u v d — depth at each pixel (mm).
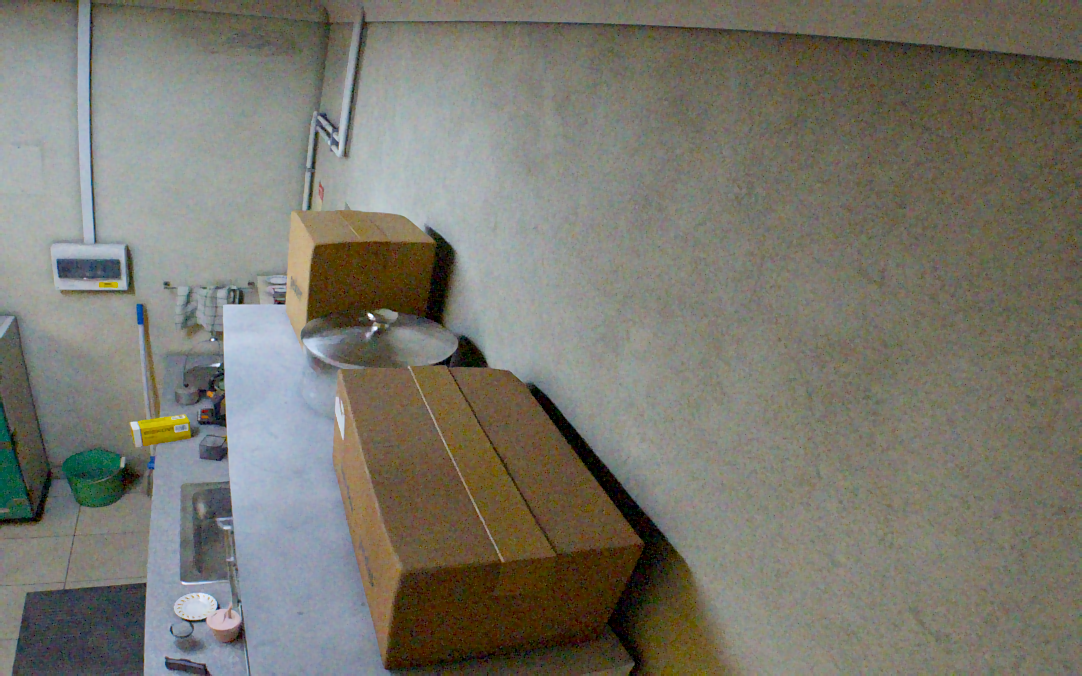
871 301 410
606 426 701
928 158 369
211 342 3199
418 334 981
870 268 410
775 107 478
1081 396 295
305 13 2555
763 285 497
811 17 424
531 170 861
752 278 508
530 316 867
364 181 1841
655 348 623
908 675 369
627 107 657
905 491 384
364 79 1889
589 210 729
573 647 629
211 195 2838
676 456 593
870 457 409
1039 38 293
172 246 2895
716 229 544
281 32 2577
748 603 503
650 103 622
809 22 427
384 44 1664
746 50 502
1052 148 304
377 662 578
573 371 765
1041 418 312
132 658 2373
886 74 390
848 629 414
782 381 480
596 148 714
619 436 679
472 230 1058
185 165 2732
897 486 389
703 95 552
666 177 603
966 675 336
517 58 900
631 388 659
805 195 457
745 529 511
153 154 2663
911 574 376
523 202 884
